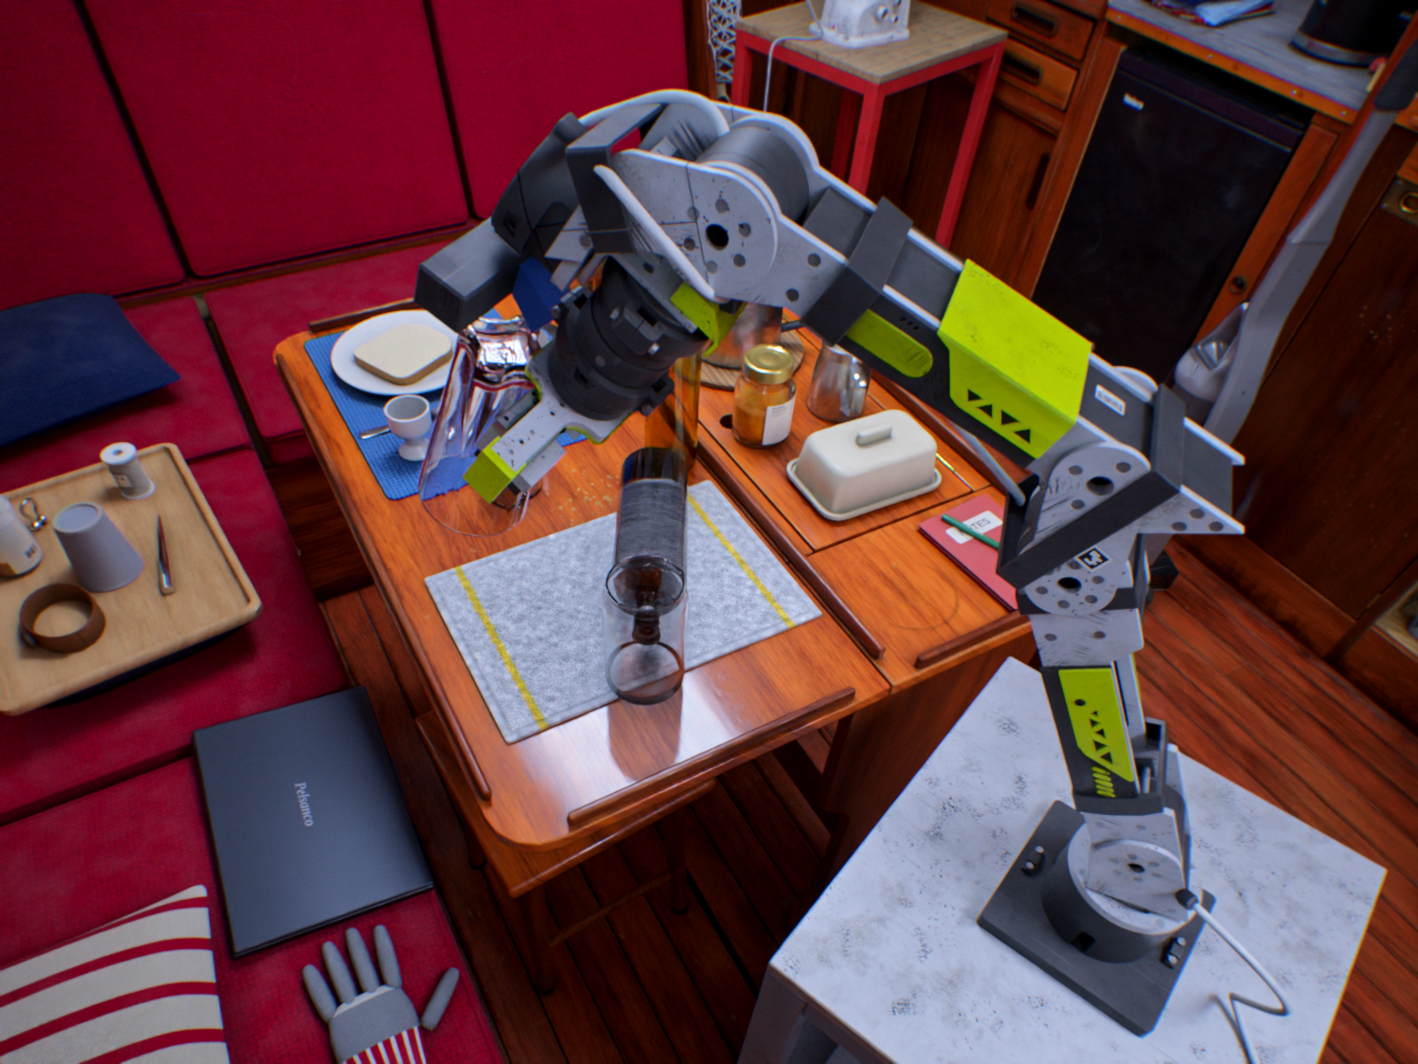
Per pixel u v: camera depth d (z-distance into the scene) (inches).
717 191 15.06
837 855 51.82
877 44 74.48
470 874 60.22
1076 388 16.32
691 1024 54.77
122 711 46.28
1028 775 32.38
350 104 69.96
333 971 37.68
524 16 72.45
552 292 19.70
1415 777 68.06
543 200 16.69
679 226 15.76
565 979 56.15
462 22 70.96
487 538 38.85
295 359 46.50
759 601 36.87
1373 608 69.74
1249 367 60.35
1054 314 86.55
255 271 73.24
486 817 30.57
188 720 46.36
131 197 66.84
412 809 63.06
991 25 81.48
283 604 51.43
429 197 76.23
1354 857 30.85
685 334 17.94
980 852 30.40
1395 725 71.04
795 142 16.25
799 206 16.07
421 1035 36.64
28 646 44.58
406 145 73.35
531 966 56.57
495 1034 53.96
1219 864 30.48
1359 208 60.96
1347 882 30.26
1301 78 61.45
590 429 20.67
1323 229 54.21
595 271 18.49
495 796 31.07
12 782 43.76
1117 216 77.20
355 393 44.69
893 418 41.29
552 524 39.52
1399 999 57.48
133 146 66.51
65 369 57.58
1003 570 18.63
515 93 75.07
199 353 66.43
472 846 57.75
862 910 28.96
